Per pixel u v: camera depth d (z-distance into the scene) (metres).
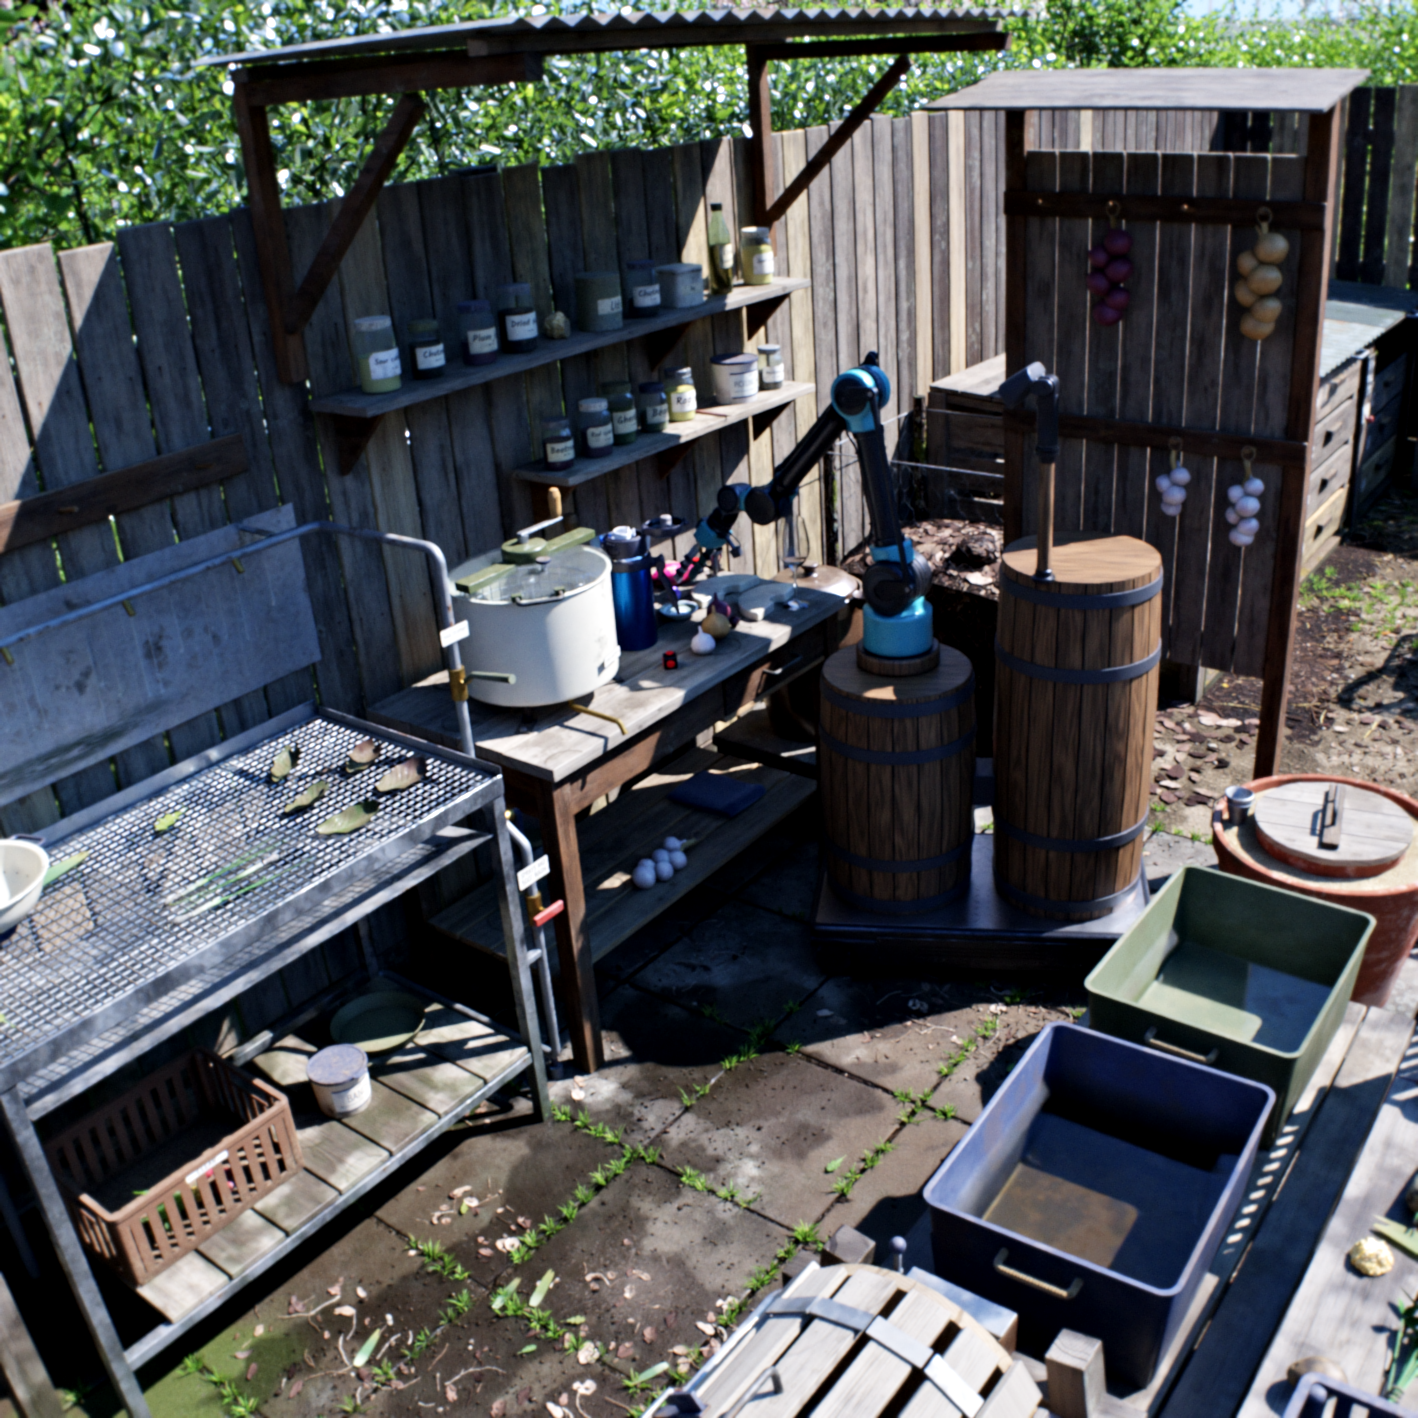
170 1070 2.726
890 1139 2.974
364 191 2.491
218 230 2.666
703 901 3.853
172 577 2.629
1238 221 3.179
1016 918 3.394
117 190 4.191
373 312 3.015
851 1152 2.941
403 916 3.479
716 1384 1.407
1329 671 4.905
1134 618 3.049
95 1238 2.443
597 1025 3.201
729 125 5.228
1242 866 2.835
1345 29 8.125
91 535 2.593
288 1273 2.709
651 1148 2.964
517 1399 2.417
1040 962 3.360
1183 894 2.681
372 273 2.989
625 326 3.427
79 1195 2.392
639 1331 2.544
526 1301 2.623
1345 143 6.675
